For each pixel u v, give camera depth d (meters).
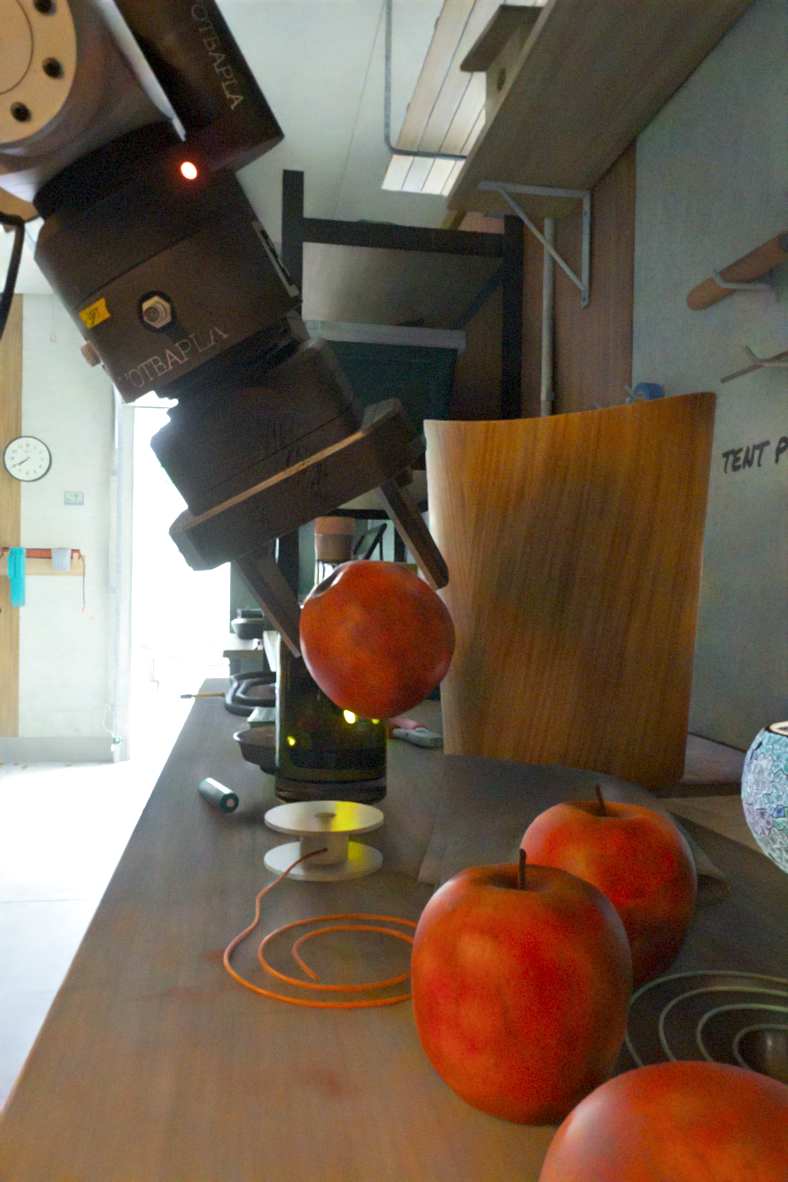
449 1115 0.267
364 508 2.789
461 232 1.633
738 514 0.932
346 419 0.371
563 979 0.242
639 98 1.084
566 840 0.342
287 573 1.589
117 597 5.197
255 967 0.368
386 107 2.390
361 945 0.393
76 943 2.610
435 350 1.811
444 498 0.742
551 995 0.241
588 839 0.338
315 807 0.528
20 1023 2.131
